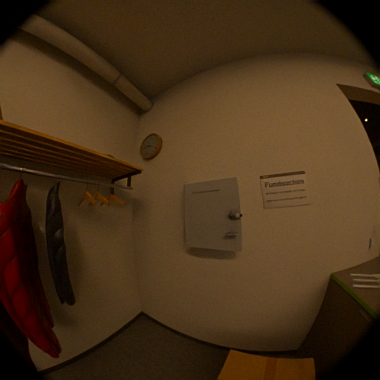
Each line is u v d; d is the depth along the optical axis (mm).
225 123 729
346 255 227
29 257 202
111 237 860
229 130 710
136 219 1068
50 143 287
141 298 934
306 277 353
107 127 898
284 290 404
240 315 489
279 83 518
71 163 507
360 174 220
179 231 811
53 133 473
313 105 395
